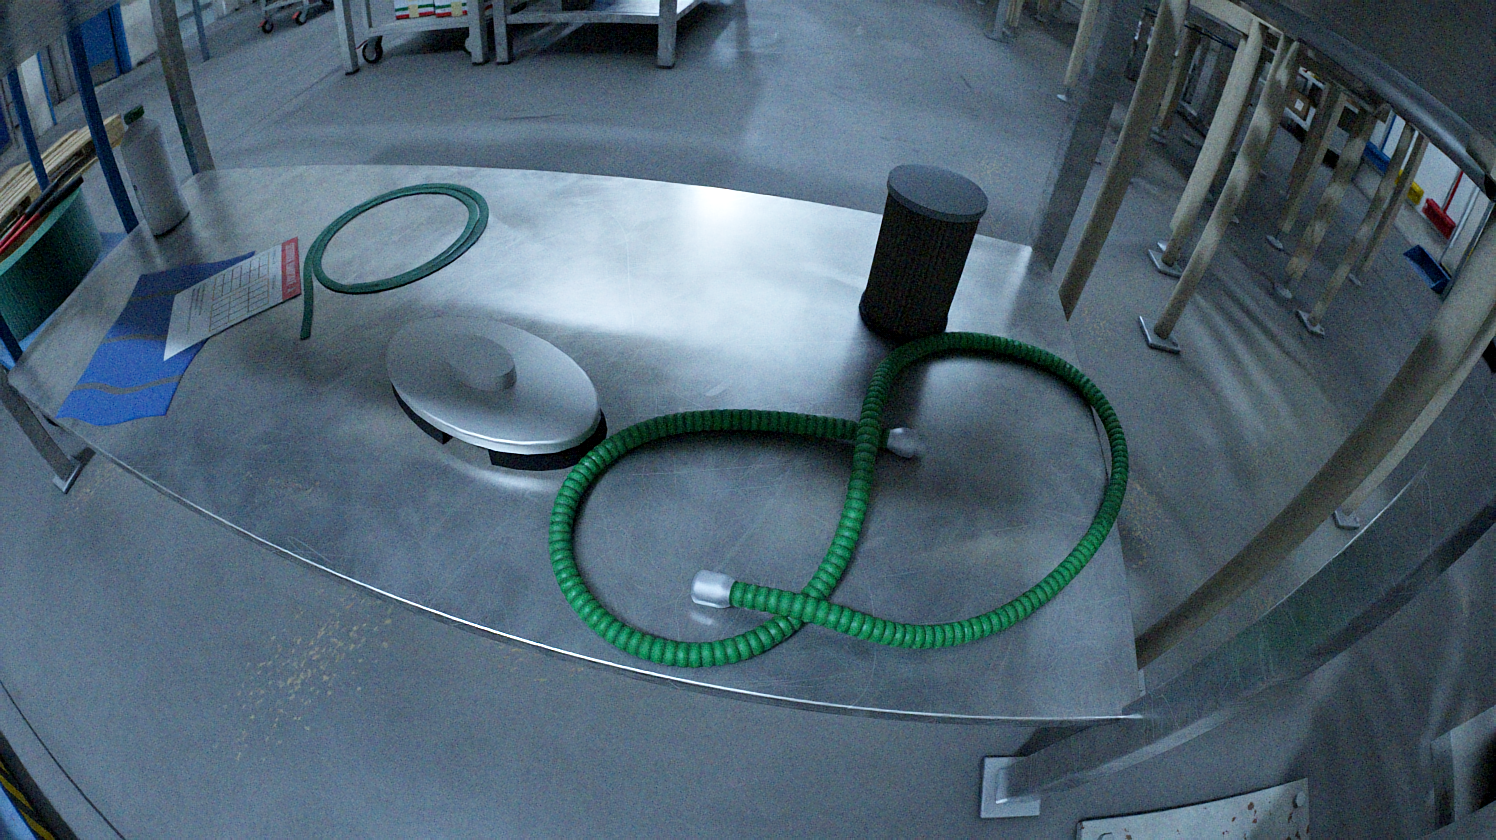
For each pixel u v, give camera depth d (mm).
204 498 408
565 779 507
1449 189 1667
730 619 404
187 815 358
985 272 707
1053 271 1164
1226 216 825
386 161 1330
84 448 658
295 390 506
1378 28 108
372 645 571
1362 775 423
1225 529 747
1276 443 879
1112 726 359
